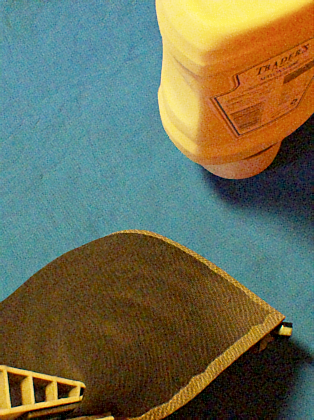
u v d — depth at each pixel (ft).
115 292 1.346
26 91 1.674
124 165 1.635
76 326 1.282
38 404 1.159
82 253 1.479
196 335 1.330
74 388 1.207
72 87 1.677
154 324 1.304
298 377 1.533
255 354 1.544
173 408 1.251
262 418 1.514
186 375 1.270
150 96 1.673
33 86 1.677
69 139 1.649
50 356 1.326
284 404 1.521
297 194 1.622
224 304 1.413
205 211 1.613
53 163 1.636
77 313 1.308
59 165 1.635
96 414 1.205
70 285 1.390
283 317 1.448
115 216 1.609
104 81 1.680
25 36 1.705
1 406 1.143
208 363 1.304
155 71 1.687
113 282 1.373
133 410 1.230
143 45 1.701
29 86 1.677
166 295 1.373
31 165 1.634
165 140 1.649
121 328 1.273
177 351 1.289
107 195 1.620
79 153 1.641
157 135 1.652
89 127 1.655
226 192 1.623
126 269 1.411
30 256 1.588
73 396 1.203
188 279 1.428
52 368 1.324
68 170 1.632
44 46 1.699
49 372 1.333
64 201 1.616
